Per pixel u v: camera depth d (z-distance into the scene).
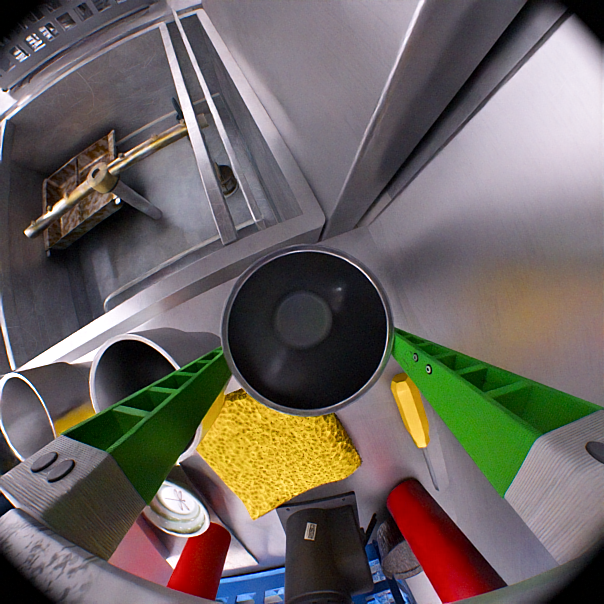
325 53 0.060
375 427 0.169
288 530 0.138
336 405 0.078
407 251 0.134
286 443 0.154
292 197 0.193
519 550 0.070
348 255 0.081
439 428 0.166
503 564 0.086
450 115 0.065
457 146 0.059
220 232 0.172
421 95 0.051
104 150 0.335
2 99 0.168
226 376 0.078
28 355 0.212
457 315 0.104
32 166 0.266
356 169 0.099
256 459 0.151
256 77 0.155
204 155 0.176
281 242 0.180
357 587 0.084
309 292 0.165
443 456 0.169
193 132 0.177
